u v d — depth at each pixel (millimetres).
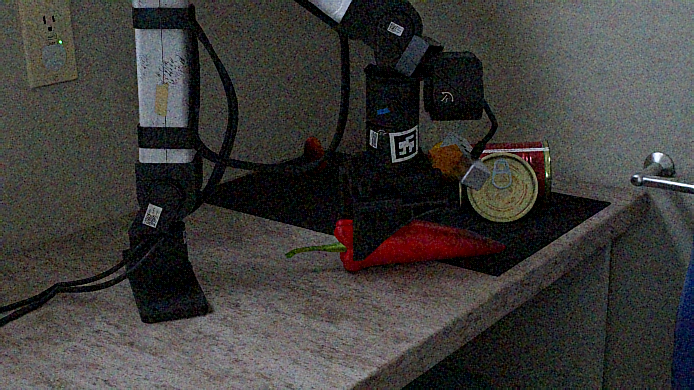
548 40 1352
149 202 979
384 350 881
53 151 1181
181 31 943
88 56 1198
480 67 967
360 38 939
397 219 1023
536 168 1208
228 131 965
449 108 971
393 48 937
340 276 1055
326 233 1186
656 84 1266
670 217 1304
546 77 1370
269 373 847
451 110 972
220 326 943
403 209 1017
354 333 918
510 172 1208
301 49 1512
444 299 986
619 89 1302
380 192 1010
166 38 944
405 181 1001
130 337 925
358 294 1006
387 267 1075
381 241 1032
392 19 928
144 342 914
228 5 1372
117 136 1256
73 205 1219
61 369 866
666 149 1282
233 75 1404
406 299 989
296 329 931
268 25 1444
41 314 984
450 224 1202
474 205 1204
